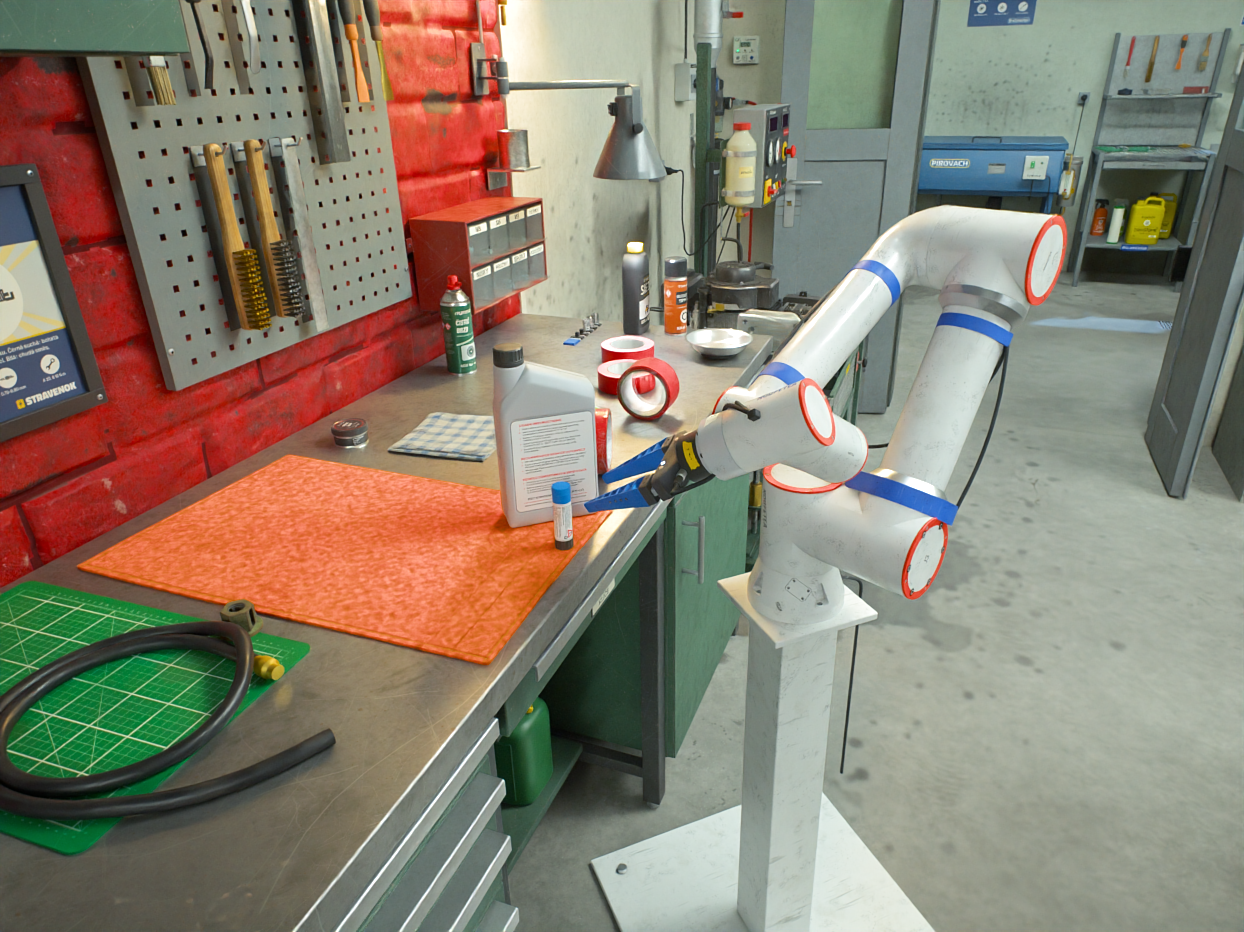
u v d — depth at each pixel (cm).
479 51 198.5
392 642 99.1
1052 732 209.8
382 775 80.7
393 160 172.2
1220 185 312.7
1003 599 261.0
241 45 134.4
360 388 176.8
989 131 640.6
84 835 74.9
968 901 168.4
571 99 246.4
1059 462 348.6
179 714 88.5
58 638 100.8
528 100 223.6
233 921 67.4
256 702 90.4
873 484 114.6
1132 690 223.4
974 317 112.8
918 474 112.6
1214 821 185.5
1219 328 291.8
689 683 189.8
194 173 129.4
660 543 162.1
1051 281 116.4
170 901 69.2
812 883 155.1
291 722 87.5
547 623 103.5
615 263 293.8
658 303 341.4
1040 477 336.4
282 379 156.9
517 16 213.1
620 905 167.0
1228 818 186.2
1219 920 164.7
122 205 120.3
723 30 363.2
